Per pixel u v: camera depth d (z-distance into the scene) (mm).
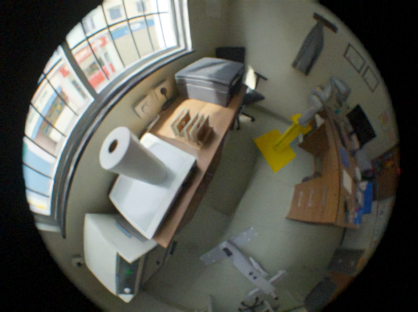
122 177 379
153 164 293
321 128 841
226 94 488
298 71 716
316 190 658
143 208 333
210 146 490
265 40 597
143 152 243
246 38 670
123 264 168
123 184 367
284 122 1514
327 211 423
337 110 643
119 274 129
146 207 336
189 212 611
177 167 400
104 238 183
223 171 1211
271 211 1012
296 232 861
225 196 1102
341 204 317
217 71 468
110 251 163
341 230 635
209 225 981
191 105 603
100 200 349
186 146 492
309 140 1113
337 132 567
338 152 477
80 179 220
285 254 752
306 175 1155
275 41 549
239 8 302
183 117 453
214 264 784
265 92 1259
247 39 678
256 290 472
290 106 1212
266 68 931
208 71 469
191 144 486
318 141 1013
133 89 359
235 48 735
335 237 625
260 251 823
